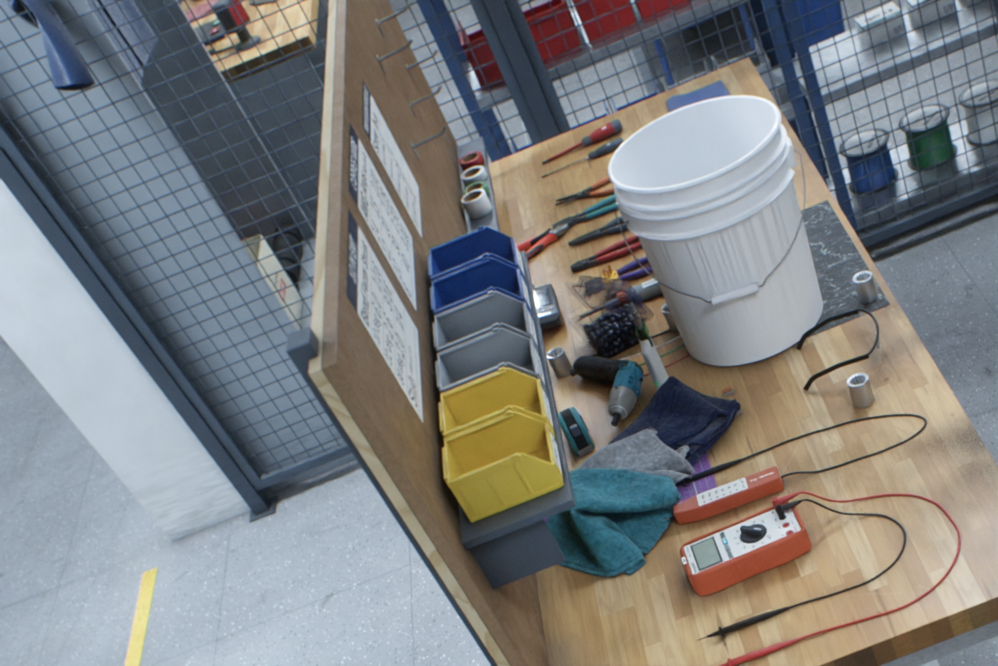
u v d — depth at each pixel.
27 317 3.826
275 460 4.248
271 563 4.130
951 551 1.924
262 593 4.032
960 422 2.118
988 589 1.851
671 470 2.197
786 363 2.378
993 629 1.933
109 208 3.730
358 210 1.916
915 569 1.921
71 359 3.931
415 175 2.491
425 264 2.257
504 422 1.822
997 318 3.859
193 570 4.235
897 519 2.006
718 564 1.987
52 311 3.830
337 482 4.338
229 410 4.194
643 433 2.253
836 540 2.015
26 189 3.557
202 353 4.055
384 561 3.956
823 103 3.920
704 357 2.434
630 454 2.233
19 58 3.452
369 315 1.745
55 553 4.567
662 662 1.948
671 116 2.365
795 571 1.996
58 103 3.536
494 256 2.173
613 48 3.698
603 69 6.068
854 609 1.903
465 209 2.885
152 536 4.454
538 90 3.663
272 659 3.791
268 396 4.191
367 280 1.807
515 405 1.942
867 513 2.029
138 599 4.214
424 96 2.993
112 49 3.480
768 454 2.212
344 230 1.789
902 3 5.561
